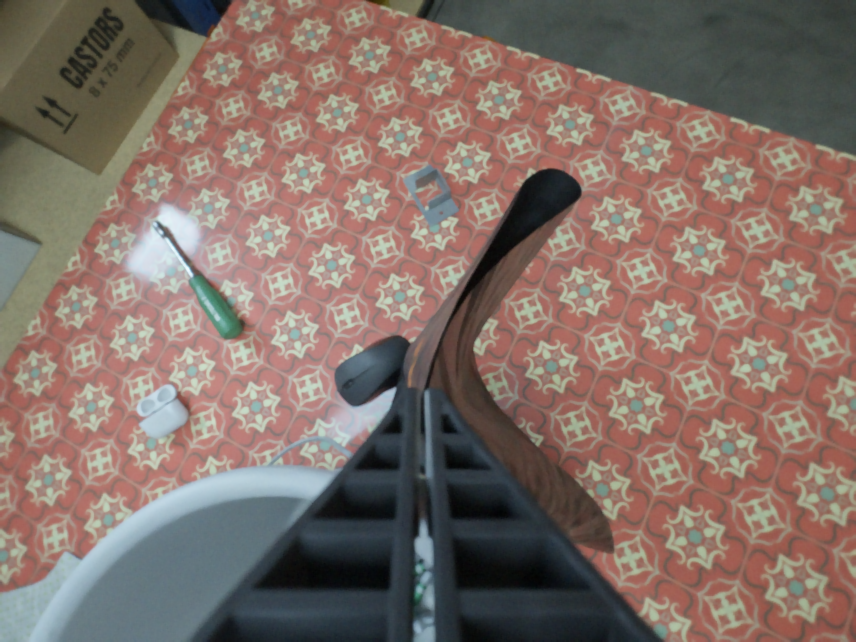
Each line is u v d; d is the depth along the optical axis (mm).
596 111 547
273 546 69
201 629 56
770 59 1324
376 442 97
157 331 554
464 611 58
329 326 530
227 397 526
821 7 1340
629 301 495
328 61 609
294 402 515
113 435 533
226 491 228
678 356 477
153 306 562
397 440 98
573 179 318
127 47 755
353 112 588
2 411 556
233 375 531
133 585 264
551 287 508
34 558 513
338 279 541
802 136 1264
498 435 219
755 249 491
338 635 60
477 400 365
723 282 488
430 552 210
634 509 451
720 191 509
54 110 699
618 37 1398
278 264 554
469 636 60
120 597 258
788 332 469
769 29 1344
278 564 67
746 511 439
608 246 511
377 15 616
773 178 505
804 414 451
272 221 568
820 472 439
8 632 494
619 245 509
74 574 228
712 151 520
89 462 529
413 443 96
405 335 517
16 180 836
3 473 539
